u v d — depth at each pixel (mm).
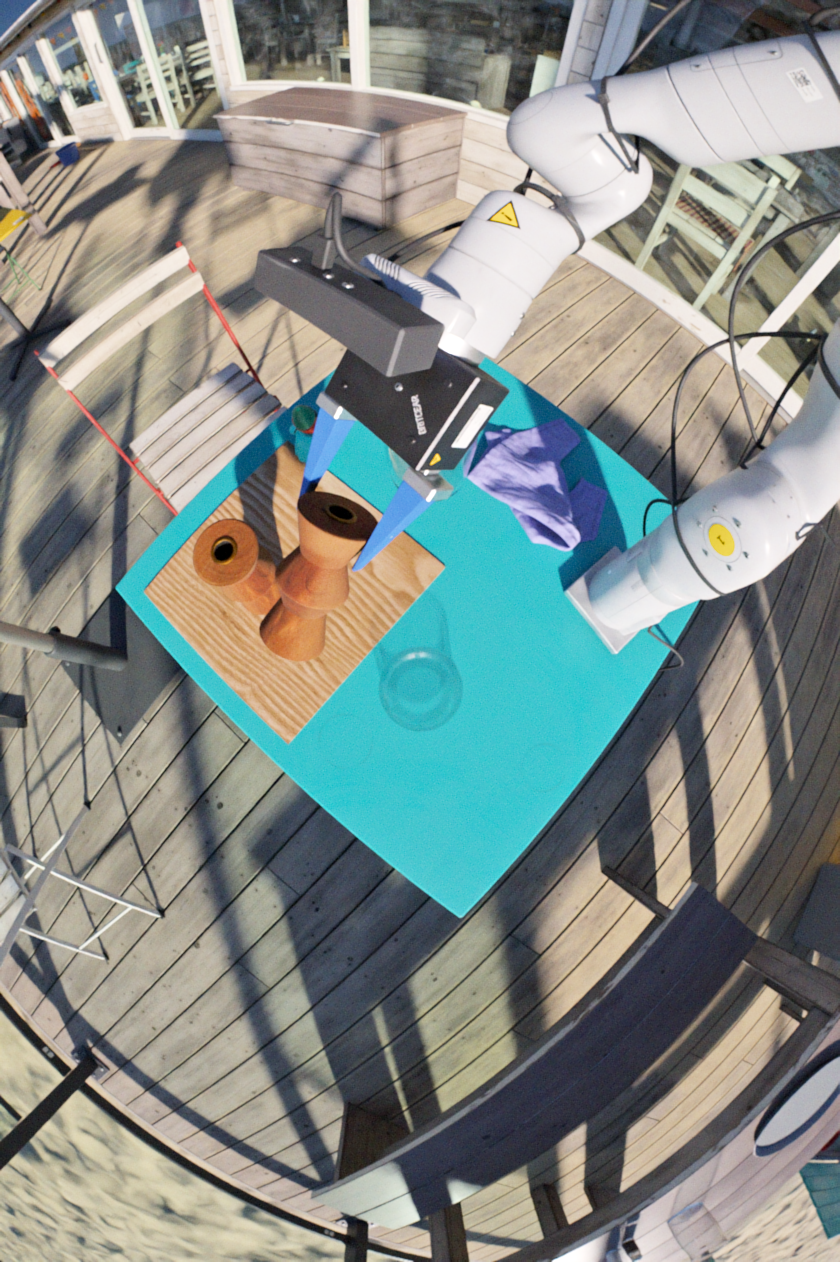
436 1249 528
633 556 469
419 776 569
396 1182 647
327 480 627
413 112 1122
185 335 1530
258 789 1263
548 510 594
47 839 1194
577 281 1645
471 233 205
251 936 1184
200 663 583
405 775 569
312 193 1572
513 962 1192
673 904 1227
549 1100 715
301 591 391
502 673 593
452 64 1692
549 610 608
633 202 176
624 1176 958
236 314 1550
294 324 1539
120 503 1397
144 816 1232
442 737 578
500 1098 718
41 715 1266
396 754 573
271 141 1294
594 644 603
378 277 189
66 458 1426
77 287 1621
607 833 1268
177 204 1756
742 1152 396
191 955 1159
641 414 1515
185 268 1617
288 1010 1142
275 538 611
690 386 1561
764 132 72
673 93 82
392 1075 1103
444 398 265
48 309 1596
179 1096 1030
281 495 622
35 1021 1034
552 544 596
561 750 579
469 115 1182
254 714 575
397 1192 636
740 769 1306
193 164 1882
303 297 183
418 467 293
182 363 1502
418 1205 622
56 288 1631
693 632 1378
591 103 113
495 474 628
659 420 1516
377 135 1074
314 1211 908
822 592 1430
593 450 653
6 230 829
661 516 639
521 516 612
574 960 1195
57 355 656
